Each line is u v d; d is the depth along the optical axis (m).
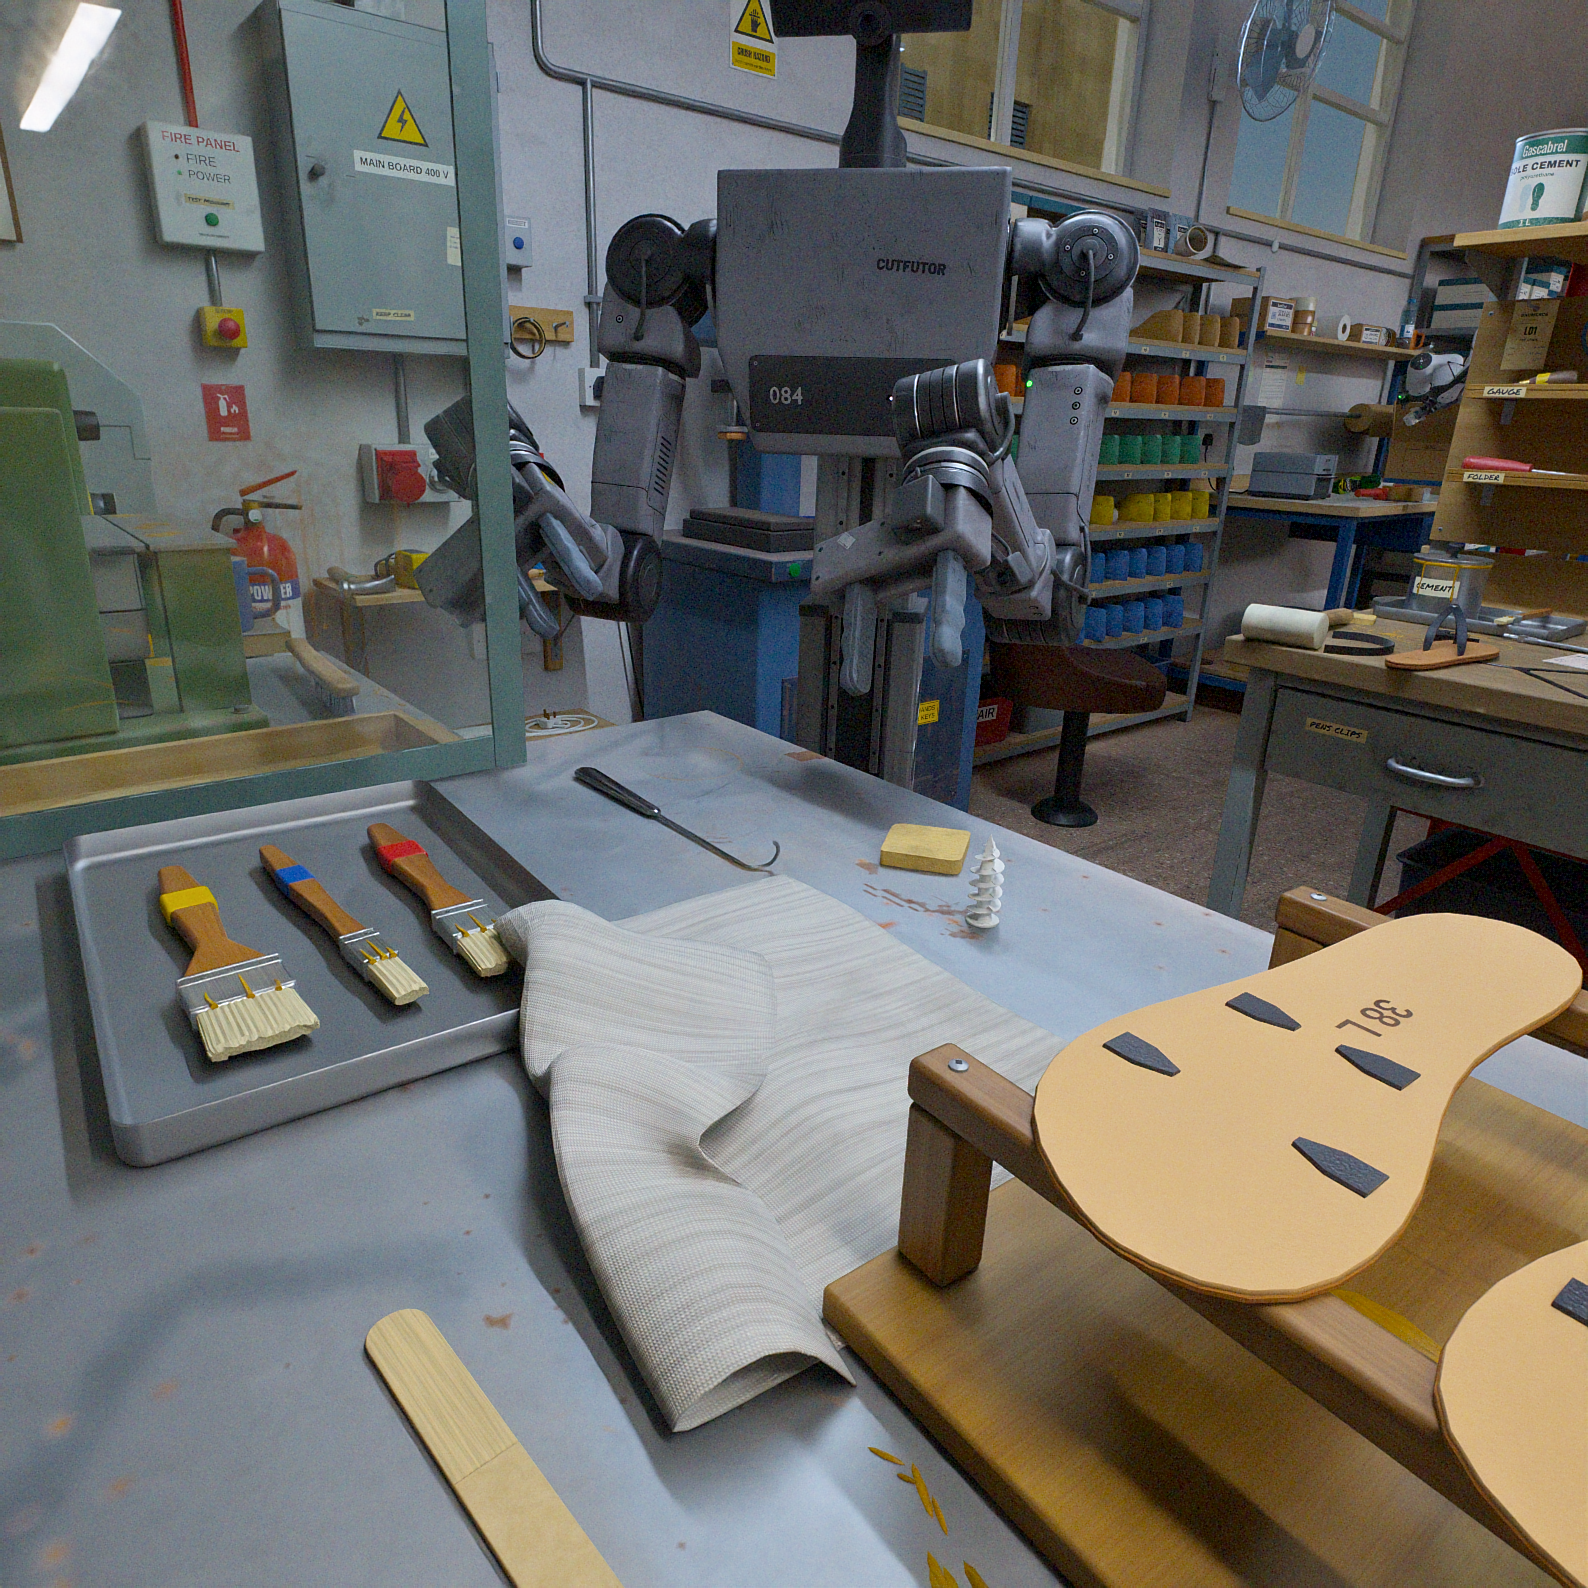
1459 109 4.898
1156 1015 0.315
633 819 0.682
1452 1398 0.193
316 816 0.653
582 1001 0.431
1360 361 4.981
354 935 0.494
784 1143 0.368
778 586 2.400
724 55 2.590
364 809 0.669
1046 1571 0.244
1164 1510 0.245
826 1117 0.380
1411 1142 0.263
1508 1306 0.214
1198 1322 0.297
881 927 0.548
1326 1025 0.313
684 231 1.096
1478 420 1.759
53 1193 0.349
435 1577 0.238
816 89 2.775
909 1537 0.250
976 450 0.743
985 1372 0.279
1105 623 3.721
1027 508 0.910
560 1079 0.361
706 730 0.877
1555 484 1.626
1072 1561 0.238
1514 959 0.356
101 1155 0.367
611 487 1.137
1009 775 3.604
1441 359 3.899
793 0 0.979
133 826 0.595
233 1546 0.244
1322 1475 0.255
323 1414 0.276
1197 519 3.958
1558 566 1.745
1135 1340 0.290
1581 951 1.851
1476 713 1.313
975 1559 0.246
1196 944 0.541
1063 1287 0.307
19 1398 0.278
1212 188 3.924
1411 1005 0.325
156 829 0.602
